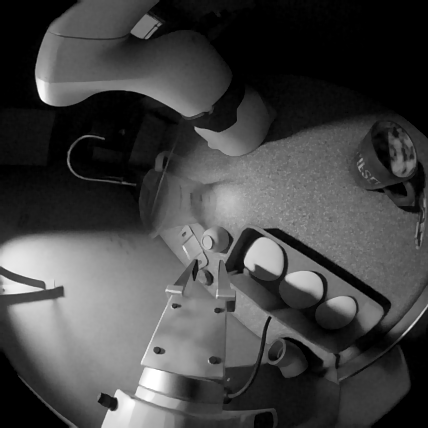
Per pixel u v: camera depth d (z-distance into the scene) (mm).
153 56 66
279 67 881
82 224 294
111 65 53
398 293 86
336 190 175
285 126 216
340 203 172
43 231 170
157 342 73
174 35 56
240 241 243
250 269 250
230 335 243
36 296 71
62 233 218
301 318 191
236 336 245
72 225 263
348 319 133
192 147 358
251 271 250
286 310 206
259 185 255
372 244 137
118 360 102
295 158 212
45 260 134
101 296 182
